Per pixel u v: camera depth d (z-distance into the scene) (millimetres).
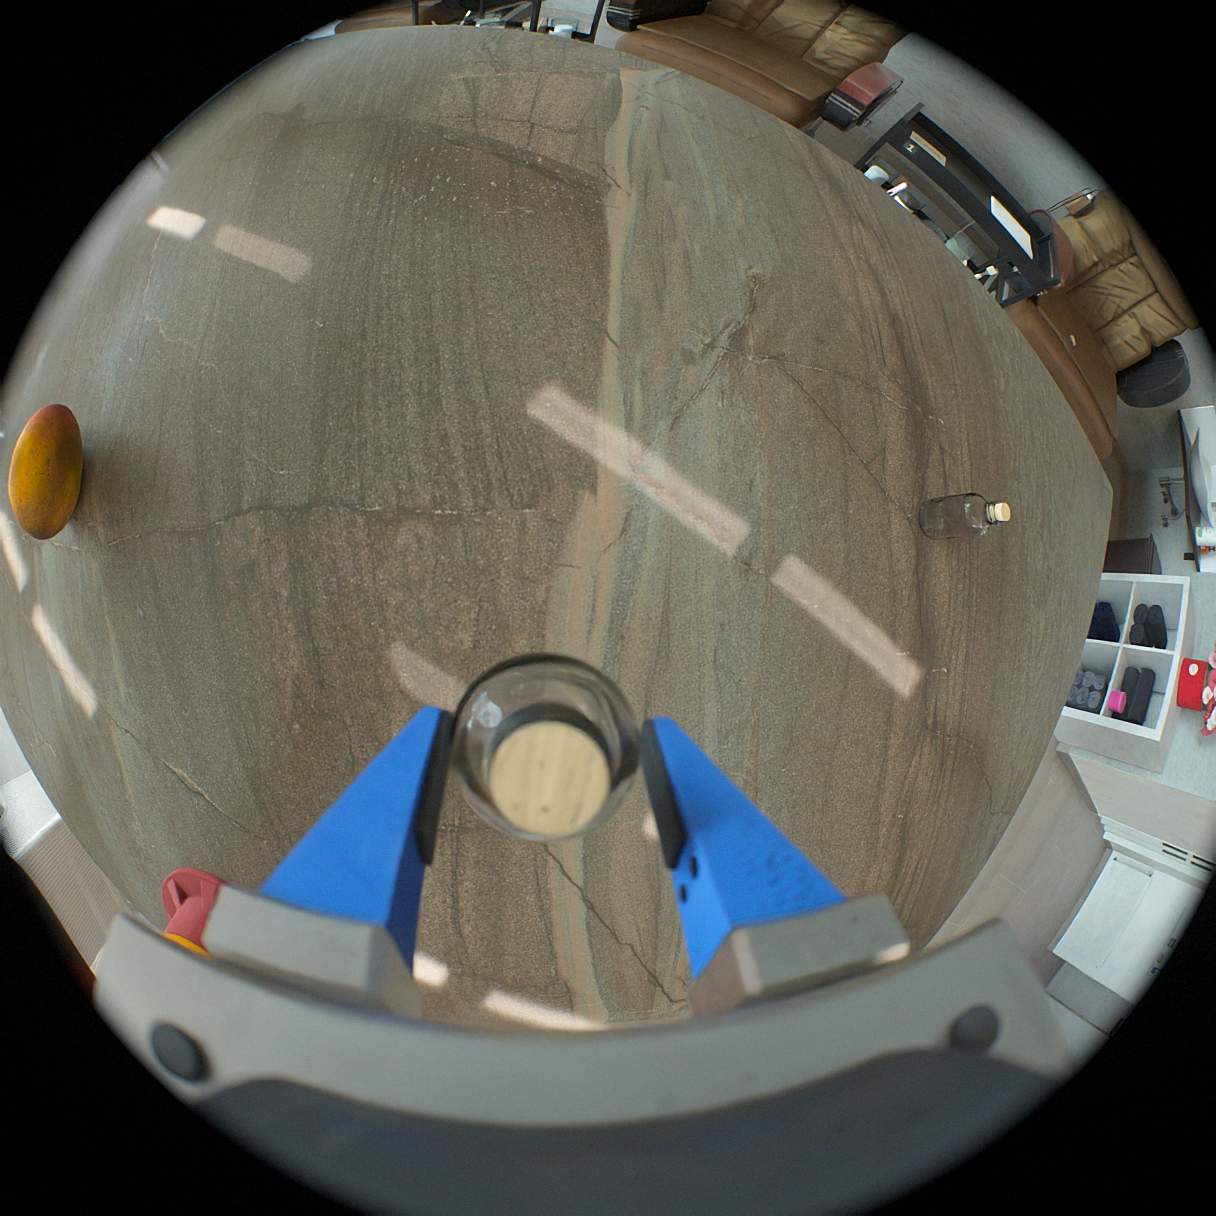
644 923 389
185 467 297
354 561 332
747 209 361
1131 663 1253
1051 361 854
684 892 71
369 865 55
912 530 406
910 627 412
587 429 354
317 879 50
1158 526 1394
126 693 294
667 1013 403
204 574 309
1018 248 552
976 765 446
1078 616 475
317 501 324
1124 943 1252
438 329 329
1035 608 450
